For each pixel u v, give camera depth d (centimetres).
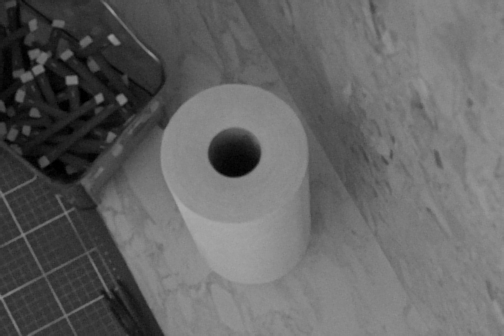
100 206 110.1
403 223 93.0
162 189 110.5
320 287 108.7
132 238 109.5
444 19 57.0
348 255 109.3
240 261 98.8
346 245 109.5
